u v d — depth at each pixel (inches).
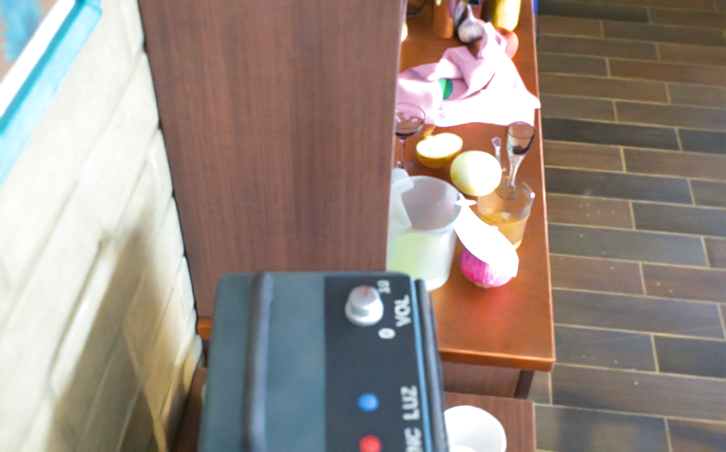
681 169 111.64
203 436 28.10
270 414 28.57
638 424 84.55
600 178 109.98
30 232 25.56
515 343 46.08
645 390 87.38
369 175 37.96
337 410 28.73
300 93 35.09
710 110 120.68
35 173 25.56
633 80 125.28
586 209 105.87
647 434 83.78
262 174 38.57
